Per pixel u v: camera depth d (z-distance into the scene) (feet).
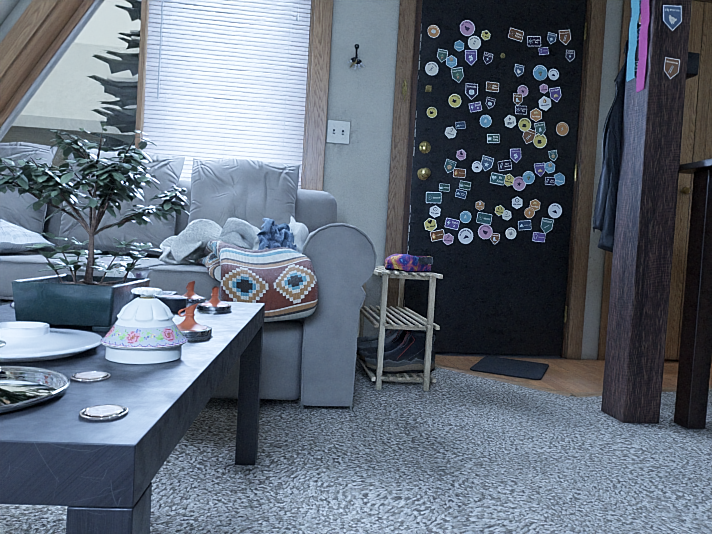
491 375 8.306
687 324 6.222
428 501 4.041
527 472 4.686
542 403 6.911
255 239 6.338
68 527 1.376
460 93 9.557
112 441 1.393
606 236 6.738
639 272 6.199
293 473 4.394
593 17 9.761
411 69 9.372
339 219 9.370
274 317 5.478
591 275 10.021
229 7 9.068
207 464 4.467
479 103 9.608
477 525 3.726
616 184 6.615
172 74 9.001
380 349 7.086
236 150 9.181
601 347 10.060
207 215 7.453
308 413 5.961
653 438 5.778
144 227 7.344
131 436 1.435
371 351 7.724
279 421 5.640
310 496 4.012
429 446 5.175
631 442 5.612
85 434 1.429
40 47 8.861
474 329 9.779
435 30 9.449
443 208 9.607
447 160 9.577
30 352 2.102
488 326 9.811
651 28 6.114
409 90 9.384
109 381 1.947
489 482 4.438
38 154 7.471
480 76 9.590
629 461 5.076
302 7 9.221
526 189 9.792
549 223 9.876
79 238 7.273
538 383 7.961
